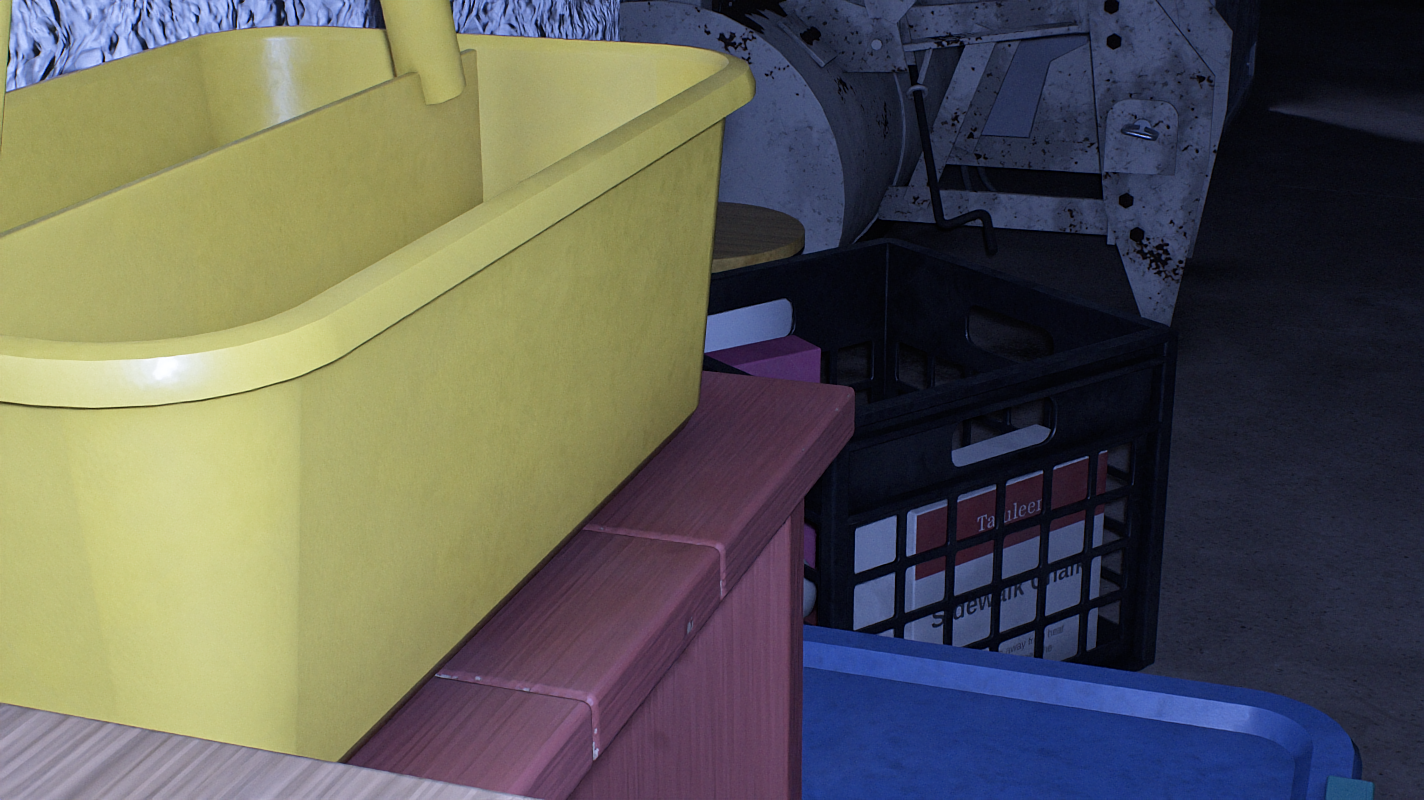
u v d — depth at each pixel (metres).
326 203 0.604
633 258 0.595
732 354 1.613
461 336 0.487
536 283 0.526
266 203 0.572
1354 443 2.062
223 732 0.427
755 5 2.274
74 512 0.404
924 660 1.145
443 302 0.473
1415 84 3.794
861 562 1.495
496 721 0.504
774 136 2.173
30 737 0.295
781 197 2.193
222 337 0.390
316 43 0.723
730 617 0.740
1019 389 1.440
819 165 2.169
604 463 0.606
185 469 0.400
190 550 0.408
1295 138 3.375
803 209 2.190
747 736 0.754
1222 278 2.615
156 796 0.279
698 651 0.749
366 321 0.418
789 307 1.803
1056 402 1.467
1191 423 2.120
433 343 0.472
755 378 0.744
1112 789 1.034
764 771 0.756
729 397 0.725
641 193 0.590
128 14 0.745
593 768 0.781
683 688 0.756
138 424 0.394
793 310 1.703
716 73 0.635
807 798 1.028
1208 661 1.616
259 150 0.566
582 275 0.557
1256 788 1.034
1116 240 2.412
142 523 0.403
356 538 0.453
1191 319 2.454
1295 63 4.000
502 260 0.502
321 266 0.606
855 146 2.266
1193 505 1.914
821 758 1.065
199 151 0.705
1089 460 1.509
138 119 0.672
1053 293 1.597
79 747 0.292
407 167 0.651
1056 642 1.572
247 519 0.412
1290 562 1.792
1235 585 1.748
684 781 0.769
